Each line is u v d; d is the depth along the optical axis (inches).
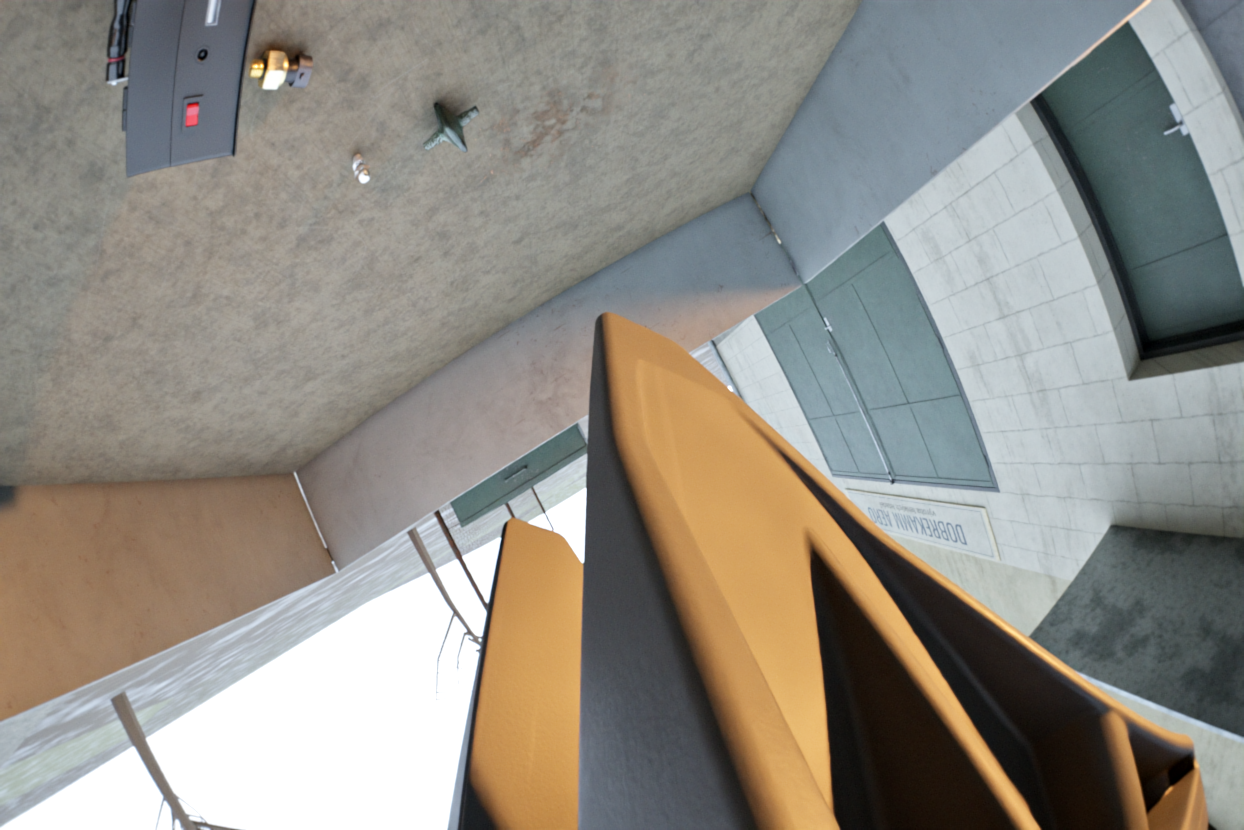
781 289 49.24
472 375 47.23
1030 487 108.90
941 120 22.60
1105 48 43.71
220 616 26.43
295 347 25.89
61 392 11.88
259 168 13.31
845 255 152.33
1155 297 58.86
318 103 12.81
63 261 8.33
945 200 98.89
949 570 169.22
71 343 10.94
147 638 18.67
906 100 24.27
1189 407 49.55
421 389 46.90
